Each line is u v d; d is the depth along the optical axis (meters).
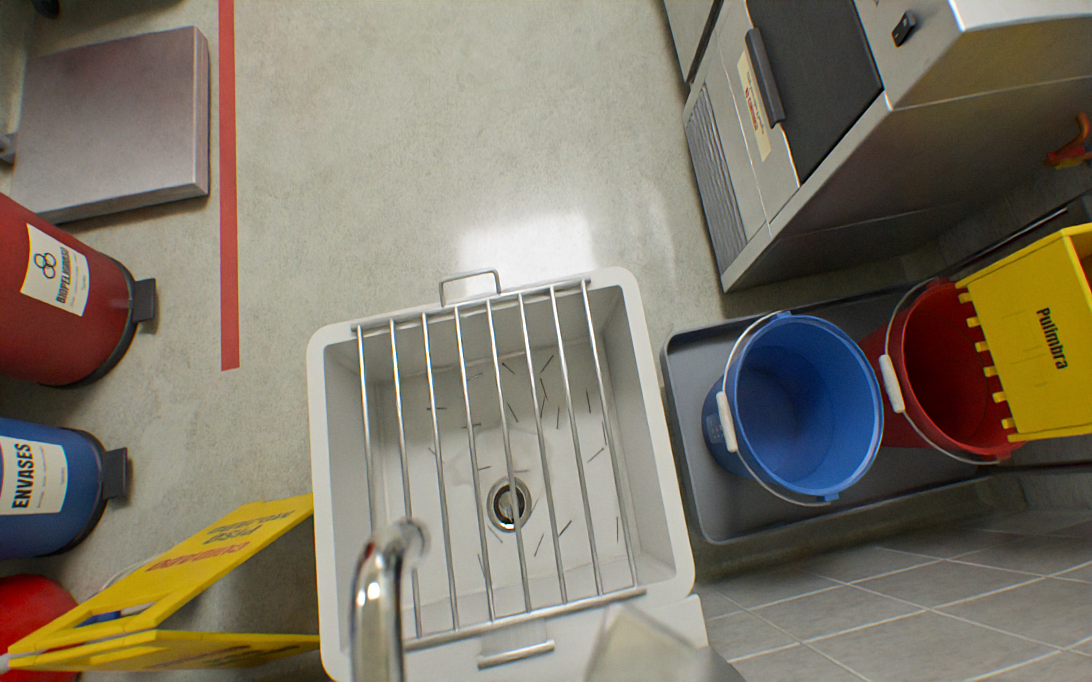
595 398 1.090
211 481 1.223
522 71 1.491
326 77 1.482
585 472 1.055
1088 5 0.555
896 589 0.813
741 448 0.879
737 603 0.936
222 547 0.859
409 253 1.360
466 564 1.013
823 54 0.773
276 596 1.167
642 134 1.447
